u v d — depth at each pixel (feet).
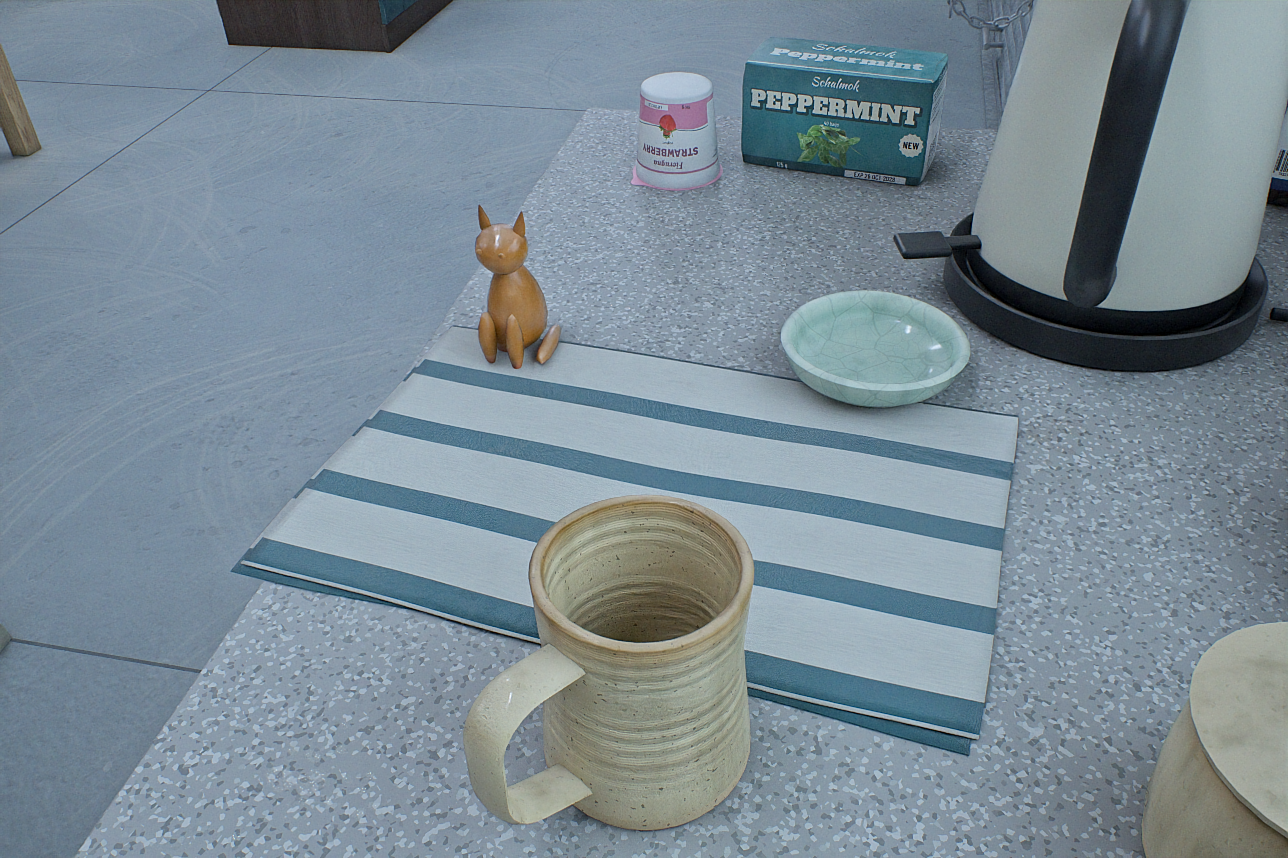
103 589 5.800
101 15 14.151
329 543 1.658
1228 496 1.688
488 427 1.878
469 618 1.526
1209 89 1.717
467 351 2.071
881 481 1.731
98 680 5.305
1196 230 1.842
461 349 2.077
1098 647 1.459
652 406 1.910
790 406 1.900
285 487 6.424
